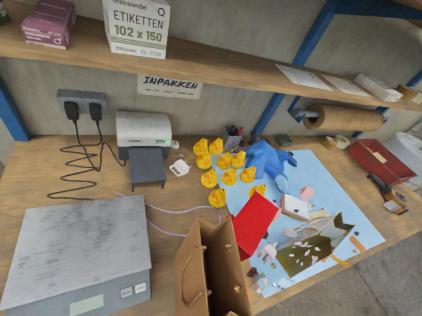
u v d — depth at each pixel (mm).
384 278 1876
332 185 1114
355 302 1627
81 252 492
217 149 940
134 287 499
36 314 416
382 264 1983
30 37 344
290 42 808
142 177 681
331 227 665
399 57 1106
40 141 734
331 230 669
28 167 657
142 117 755
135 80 719
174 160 876
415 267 2093
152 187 751
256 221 568
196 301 374
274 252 656
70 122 761
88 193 660
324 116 994
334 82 851
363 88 954
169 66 464
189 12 612
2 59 552
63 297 441
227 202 811
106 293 474
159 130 755
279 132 1288
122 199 615
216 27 671
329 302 1561
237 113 1024
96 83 683
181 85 788
